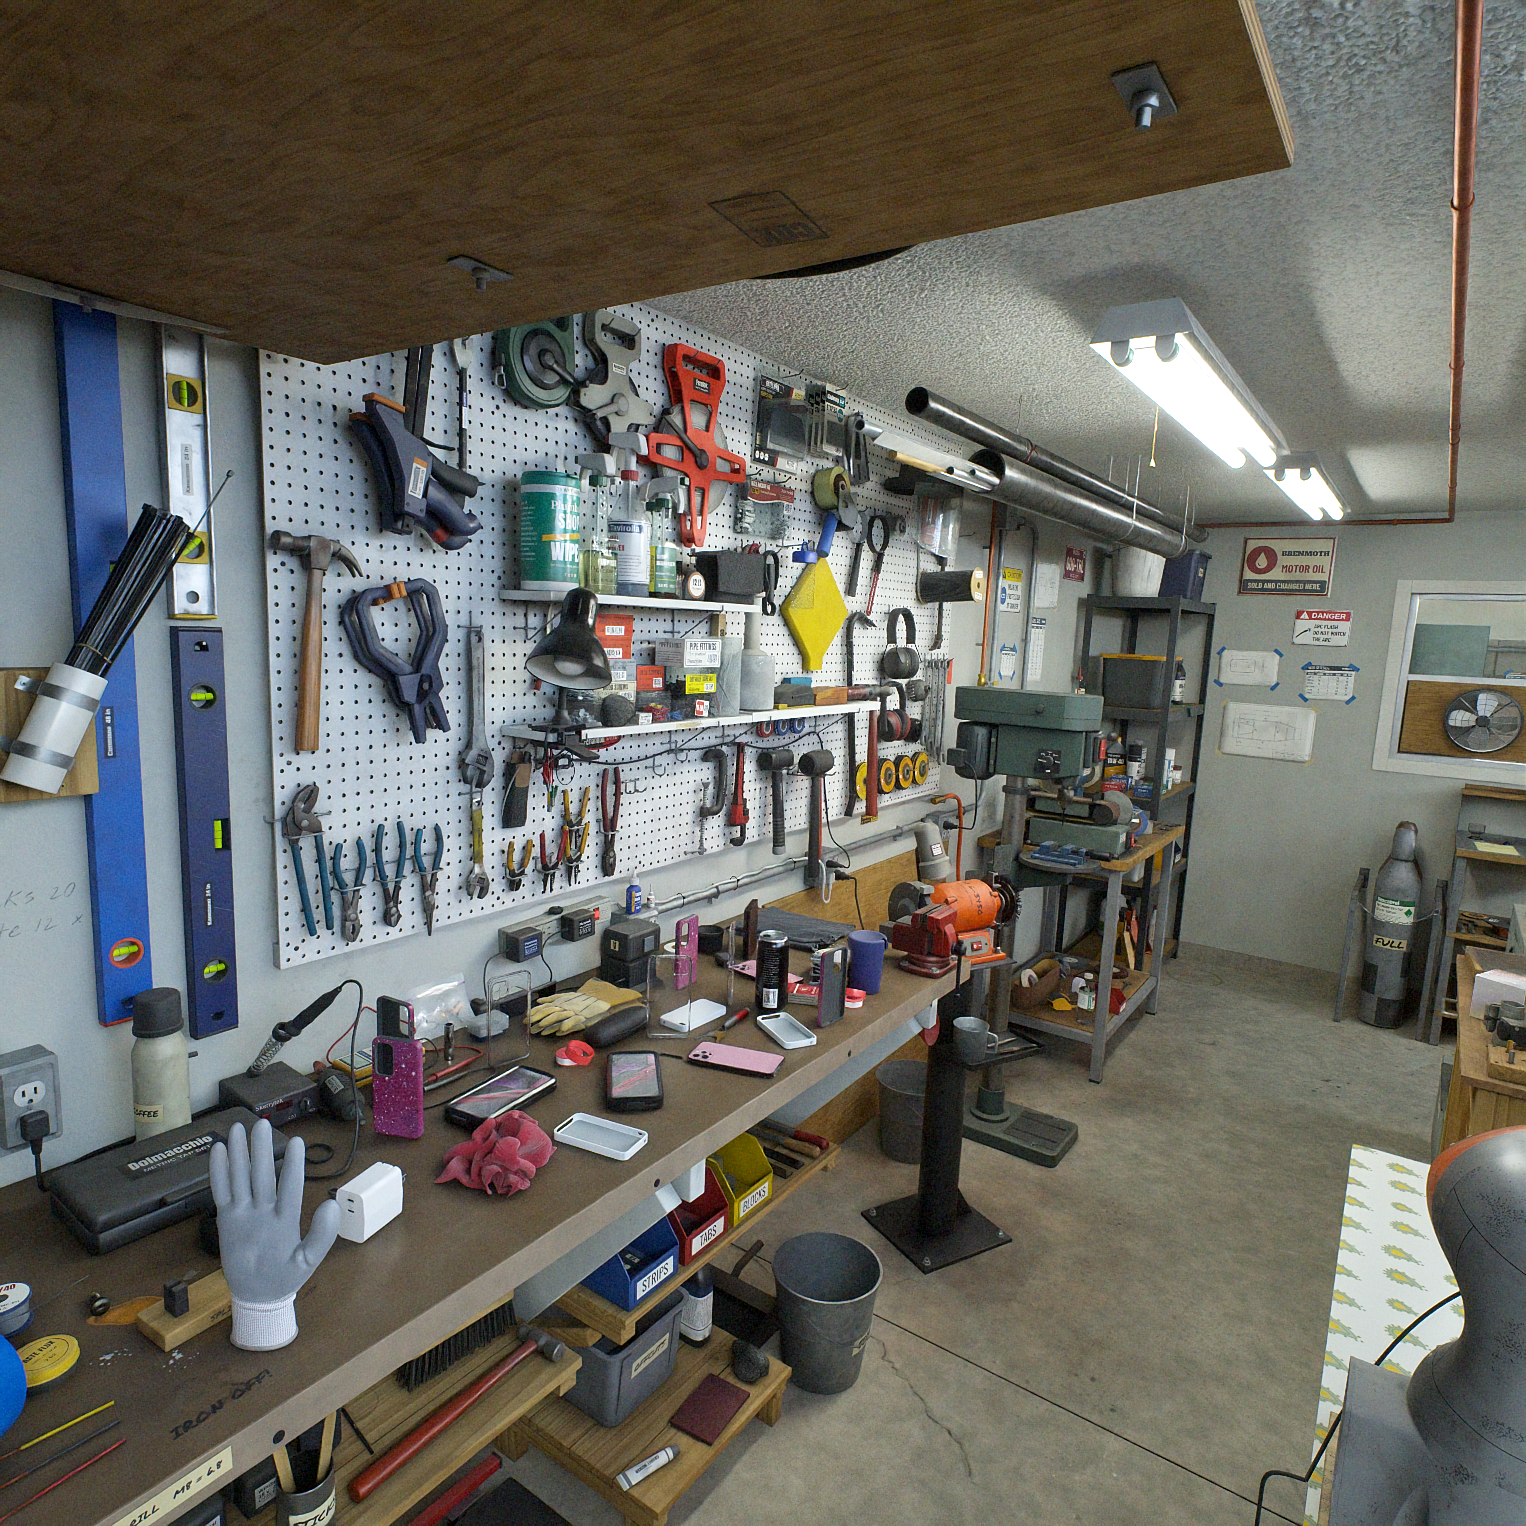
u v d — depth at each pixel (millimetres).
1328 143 1249
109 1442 896
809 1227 2801
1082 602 4688
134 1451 888
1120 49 575
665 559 1955
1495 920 4229
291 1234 1004
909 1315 2459
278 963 1535
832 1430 2097
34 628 1231
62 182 825
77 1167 1235
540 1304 1712
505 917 1931
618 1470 1828
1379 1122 3568
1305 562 4821
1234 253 1616
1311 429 2904
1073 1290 2580
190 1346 1016
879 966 2068
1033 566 4019
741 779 2448
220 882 1436
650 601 1927
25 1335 1021
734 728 2445
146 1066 1322
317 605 1474
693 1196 1537
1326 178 1346
